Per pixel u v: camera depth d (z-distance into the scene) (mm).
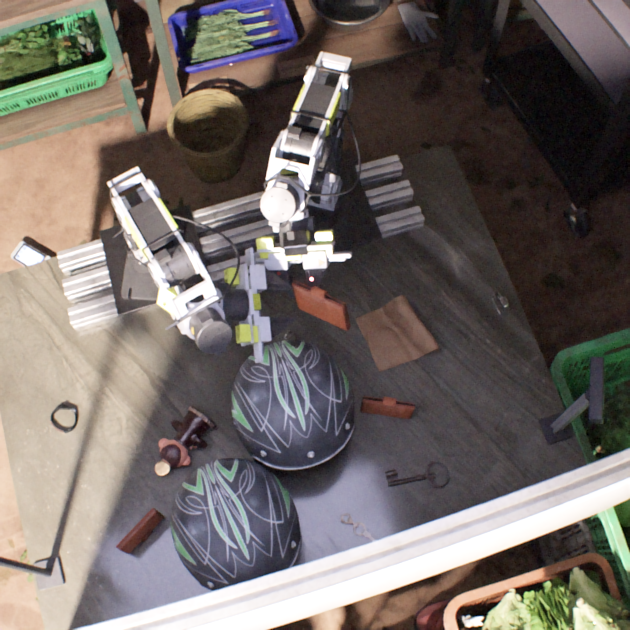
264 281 1440
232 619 794
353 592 1051
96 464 1740
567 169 2737
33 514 1697
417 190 1992
